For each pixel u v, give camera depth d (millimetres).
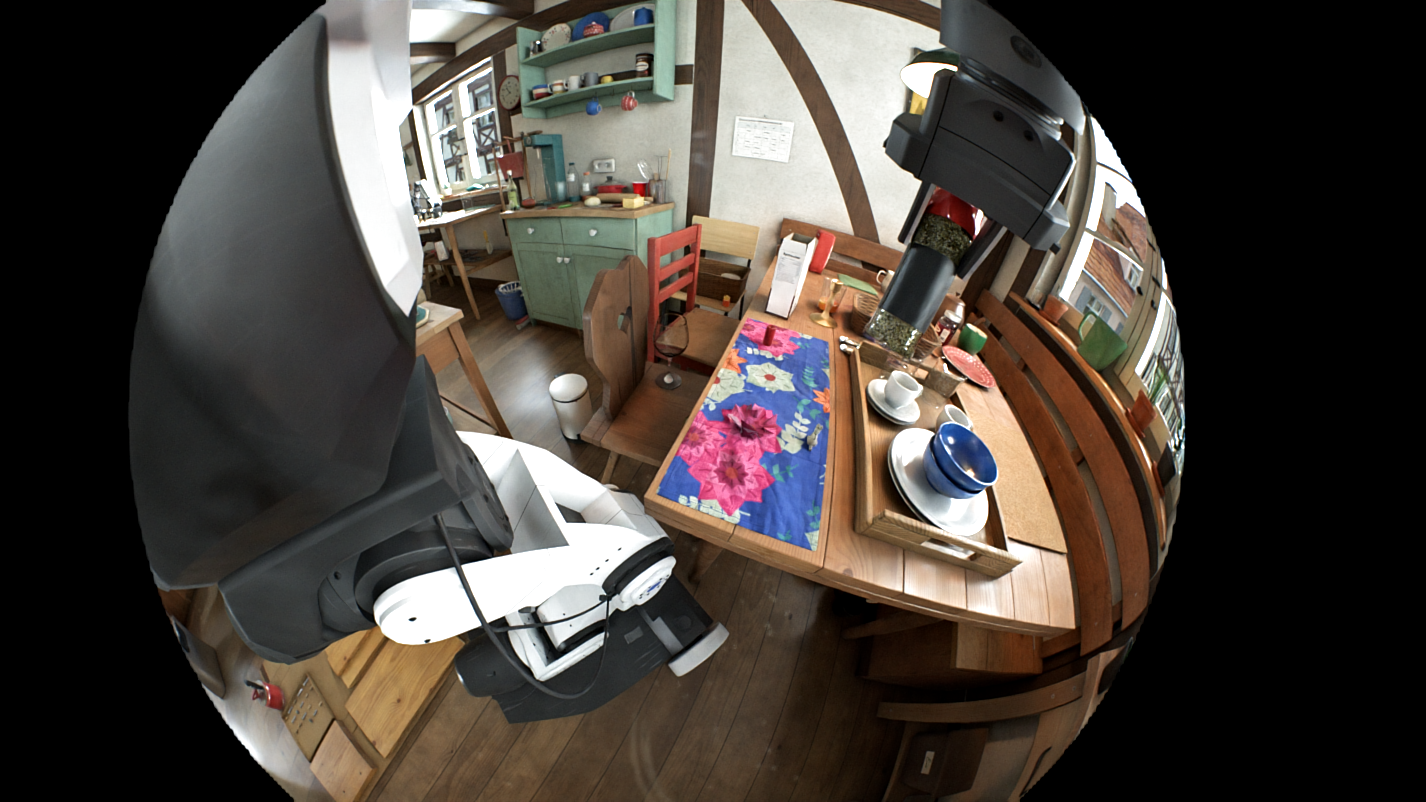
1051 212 52
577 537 250
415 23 524
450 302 2604
